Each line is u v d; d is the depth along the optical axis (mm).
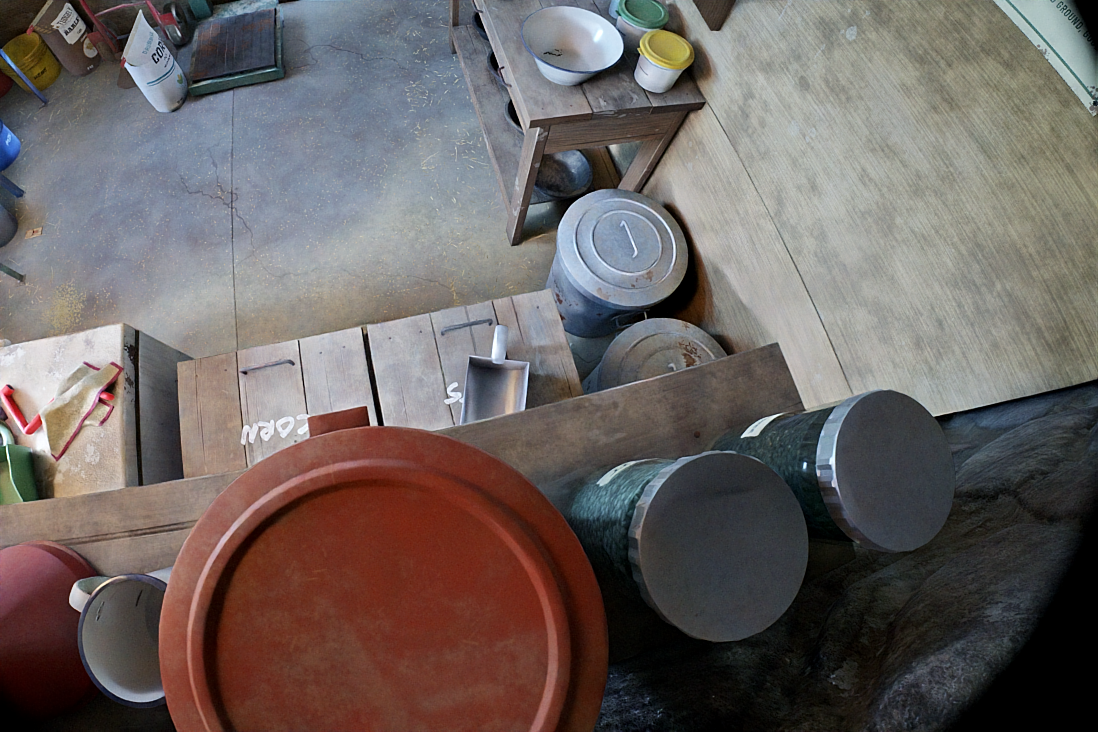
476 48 2365
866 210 943
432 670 177
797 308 1218
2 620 244
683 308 1817
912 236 842
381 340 1172
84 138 2260
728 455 231
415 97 2464
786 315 1265
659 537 214
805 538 216
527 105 1343
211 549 189
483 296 2051
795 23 1000
